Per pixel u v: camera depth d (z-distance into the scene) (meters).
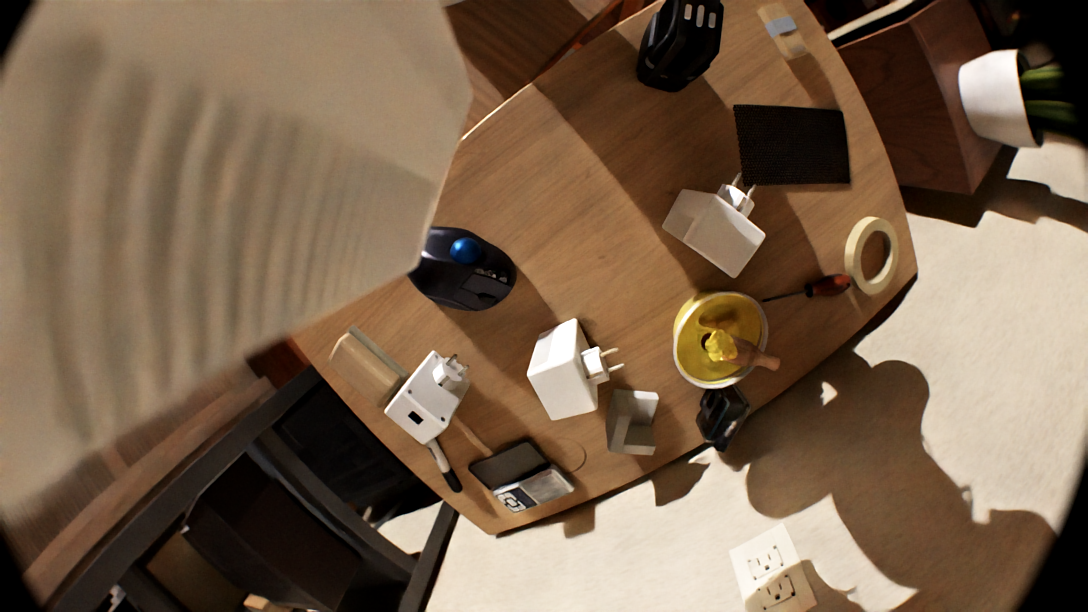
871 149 0.286
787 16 0.244
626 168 0.349
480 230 0.388
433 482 0.526
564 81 0.327
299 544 0.422
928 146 0.278
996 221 0.198
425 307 0.426
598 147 0.346
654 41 0.232
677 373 0.414
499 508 0.527
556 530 0.504
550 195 0.368
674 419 0.435
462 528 0.656
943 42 0.157
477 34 0.396
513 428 0.467
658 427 0.441
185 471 0.294
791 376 0.396
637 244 0.372
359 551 0.509
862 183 0.303
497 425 0.469
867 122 0.276
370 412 0.494
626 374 0.422
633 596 0.315
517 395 0.449
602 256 0.381
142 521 0.191
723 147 0.326
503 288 0.382
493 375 0.444
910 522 0.146
